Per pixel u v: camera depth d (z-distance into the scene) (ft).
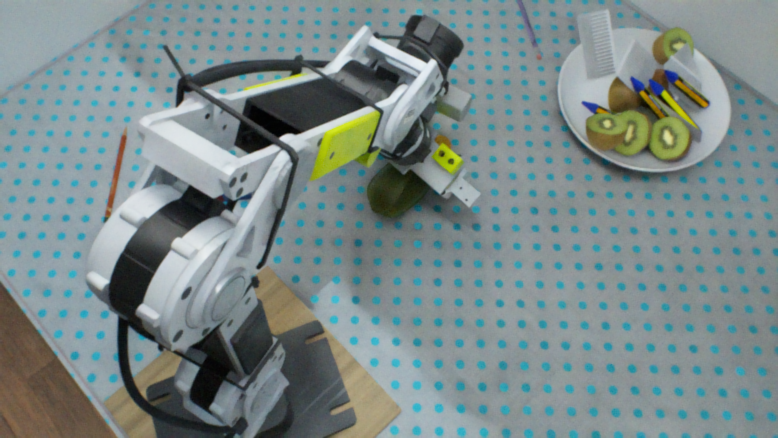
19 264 2.696
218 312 1.301
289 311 2.559
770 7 2.743
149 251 1.207
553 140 2.950
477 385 2.501
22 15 2.857
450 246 2.736
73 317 2.605
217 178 1.140
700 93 2.856
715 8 2.942
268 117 1.547
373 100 1.757
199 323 1.272
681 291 2.659
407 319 2.606
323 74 1.671
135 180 2.859
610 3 3.279
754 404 2.477
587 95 3.017
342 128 1.467
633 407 2.470
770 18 2.775
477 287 2.663
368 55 2.026
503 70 3.108
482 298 2.644
